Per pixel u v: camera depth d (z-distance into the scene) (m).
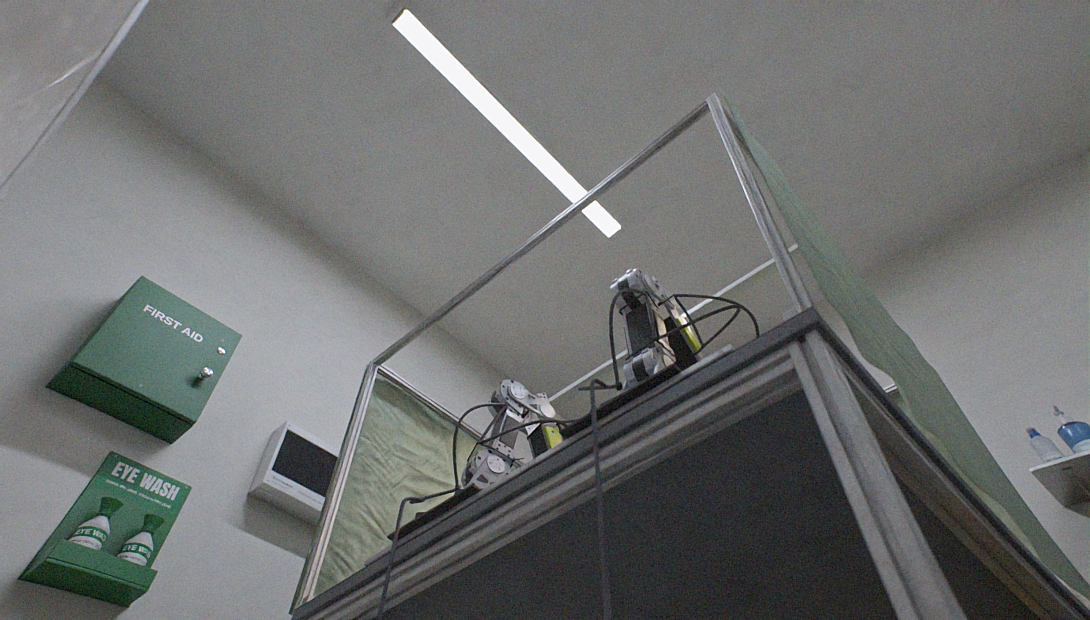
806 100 2.572
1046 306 2.453
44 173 2.175
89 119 2.408
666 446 0.993
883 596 1.309
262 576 1.978
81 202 2.205
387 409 1.905
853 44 2.449
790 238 2.951
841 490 1.113
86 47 0.672
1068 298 2.424
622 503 1.139
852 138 2.667
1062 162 2.747
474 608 1.349
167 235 2.370
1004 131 2.661
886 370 0.995
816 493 1.118
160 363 1.946
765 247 2.980
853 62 2.488
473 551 1.164
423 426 1.988
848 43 2.447
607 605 0.773
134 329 1.945
